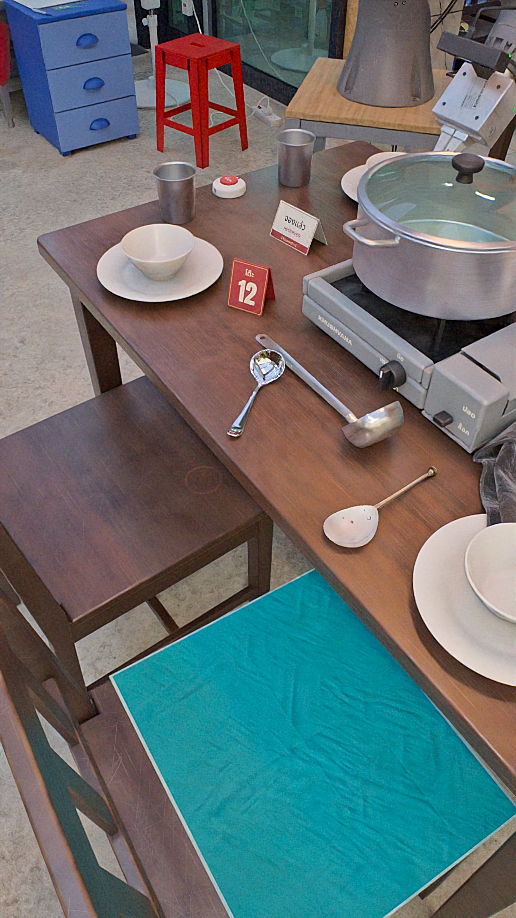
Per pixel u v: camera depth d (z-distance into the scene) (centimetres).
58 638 102.7
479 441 81.4
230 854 80.1
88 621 105.7
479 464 82.5
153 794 84.7
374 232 82.9
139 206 126.1
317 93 165.8
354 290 97.4
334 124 157.7
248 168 305.9
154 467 122.2
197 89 283.2
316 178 134.3
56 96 292.7
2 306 232.5
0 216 275.4
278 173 132.2
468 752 88.3
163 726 90.5
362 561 72.9
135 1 408.1
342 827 82.1
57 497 117.3
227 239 118.1
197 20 367.5
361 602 69.6
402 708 92.4
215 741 89.2
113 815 69.9
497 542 69.3
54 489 118.5
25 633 72.2
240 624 101.0
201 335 99.5
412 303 84.1
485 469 79.5
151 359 95.7
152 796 84.5
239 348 97.5
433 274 80.2
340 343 95.4
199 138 296.8
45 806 44.8
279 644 98.8
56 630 101.1
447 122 112.0
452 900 93.0
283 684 94.6
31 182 296.1
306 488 79.8
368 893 77.3
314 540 74.7
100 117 309.6
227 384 92.2
